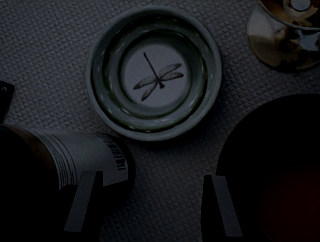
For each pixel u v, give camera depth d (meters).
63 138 0.215
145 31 0.314
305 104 0.245
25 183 0.155
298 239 0.276
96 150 0.246
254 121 0.255
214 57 0.292
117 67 0.315
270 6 0.210
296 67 0.301
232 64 0.311
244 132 0.254
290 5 0.246
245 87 0.307
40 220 0.171
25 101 0.334
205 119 0.309
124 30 0.313
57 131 0.224
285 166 0.284
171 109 0.305
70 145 0.214
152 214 0.306
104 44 0.310
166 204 0.305
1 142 0.154
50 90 0.332
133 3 0.331
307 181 0.281
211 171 0.303
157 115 0.305
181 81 0.307
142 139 0.291
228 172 0.249
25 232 0.161
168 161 0.309
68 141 0.217
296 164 0.283
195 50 0.306
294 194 0.281
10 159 0.152
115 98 0.311
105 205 0.263
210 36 0.293
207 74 0.300
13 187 0.147
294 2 0.248
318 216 0.276
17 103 0.335
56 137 0.208
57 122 0.327
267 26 0.306
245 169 0.238
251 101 0.305
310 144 0.284
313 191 0.279
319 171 0.280
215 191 0.141
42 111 0.330
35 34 0.341
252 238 0.117
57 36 0.337
